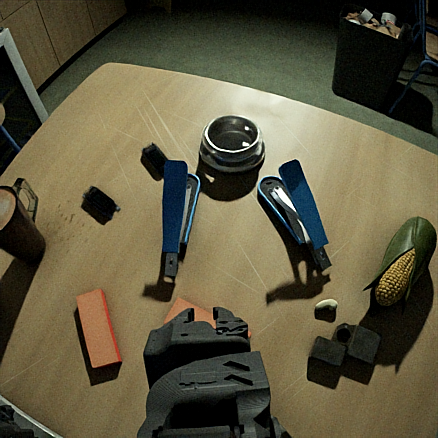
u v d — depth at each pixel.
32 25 1.470
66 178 0.506
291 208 0.433
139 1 2.499
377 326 0.370
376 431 0.304
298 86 1.724
